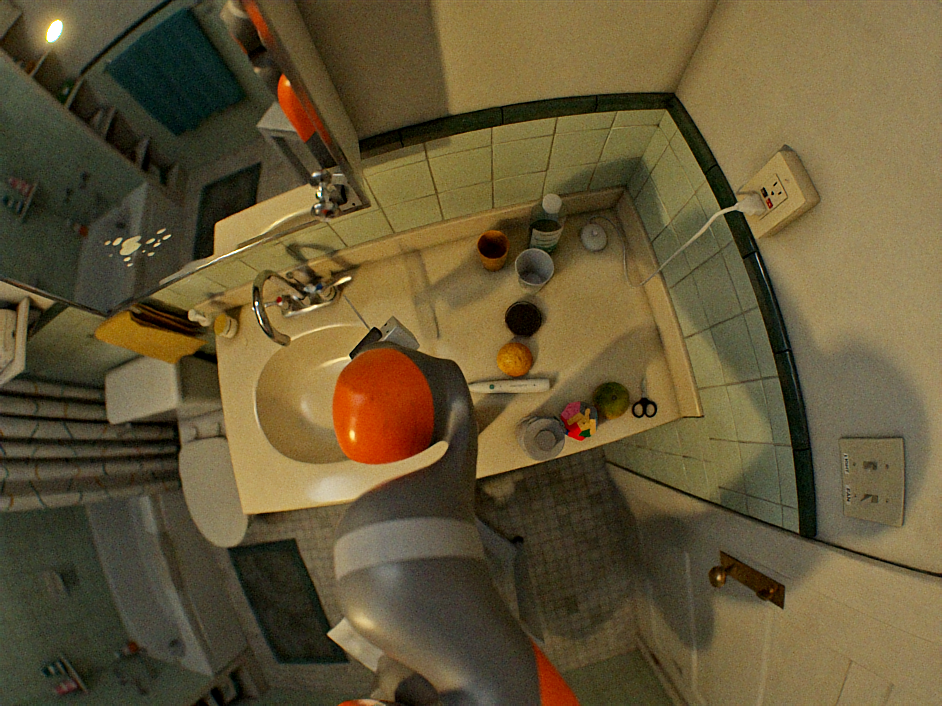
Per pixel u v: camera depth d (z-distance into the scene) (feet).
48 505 2.119
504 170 2.196
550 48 1.324
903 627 0.419
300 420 3.173
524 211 2.704
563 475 5.188
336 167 1.239
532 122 1.791
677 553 3.073
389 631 0.728
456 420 1.359
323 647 4.756
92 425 3.238
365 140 1.667
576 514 5.074
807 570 1.181
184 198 1.053
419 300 2.858
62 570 2.843
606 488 5.116
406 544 0.848
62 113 0.437
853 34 0.459
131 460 4.001
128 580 4.209
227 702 3.586
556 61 1.408
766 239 1.400
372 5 0.954
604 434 2.619
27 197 0.557
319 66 1.077
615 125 1.902
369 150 1.704
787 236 1.252
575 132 1.933
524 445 1.955
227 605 4.824
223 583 5.010
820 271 1.104
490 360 2.754
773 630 1.481
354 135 1.533
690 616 2.776
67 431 2.755
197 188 1.040
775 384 1.513
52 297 1.099
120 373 3.165
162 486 4.307
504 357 2.644
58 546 3.004
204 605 4.274
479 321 2.807
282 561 5.069
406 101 1.501
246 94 0.774
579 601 4.809
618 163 2.324
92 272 1.132
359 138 1.658
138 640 3.560
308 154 1.114
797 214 1.102
